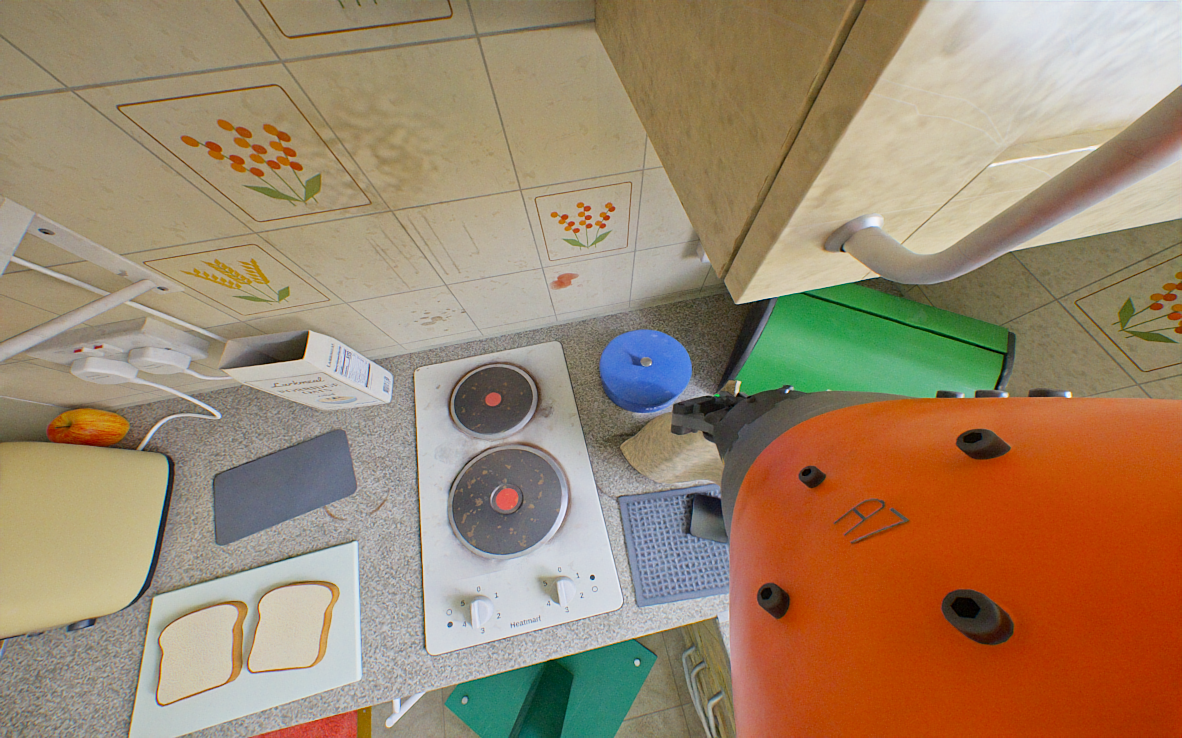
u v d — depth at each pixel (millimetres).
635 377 612
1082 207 82
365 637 523
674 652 1208
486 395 664
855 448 79
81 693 502
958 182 131
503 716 1138
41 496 466
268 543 577
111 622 536
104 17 239
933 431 68
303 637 506
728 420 216
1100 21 85
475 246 498
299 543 576
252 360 541
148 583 548
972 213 152
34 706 497
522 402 655
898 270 125
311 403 623
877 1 83
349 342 647
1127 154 72
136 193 343
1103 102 119
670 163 218
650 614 528
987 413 66
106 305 382
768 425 138
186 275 441
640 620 525
